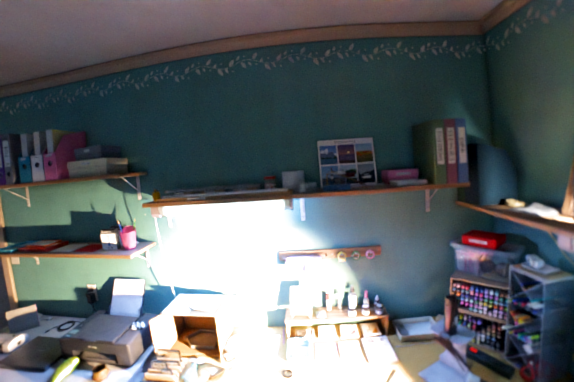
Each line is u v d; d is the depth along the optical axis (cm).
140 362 117.8
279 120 138.5
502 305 101.5
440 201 133.6
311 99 136.1
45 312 163.7
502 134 120.2
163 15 103.8
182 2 96.7
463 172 108.5
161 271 151.5
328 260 141.6
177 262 149.9
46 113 151.8
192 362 118.2
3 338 127.1
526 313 91.4
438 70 128.5
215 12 107.1
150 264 151.7
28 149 130.0
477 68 126.2
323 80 134.8
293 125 138.0
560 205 91.0
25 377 107.2
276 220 142.6
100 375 104.0
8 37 100.4
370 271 139.9
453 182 109.3
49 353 120.6
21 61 122.1
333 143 136.3
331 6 108.7
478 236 113.3
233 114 140.5
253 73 137.8
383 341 121.5
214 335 139.6
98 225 153.5
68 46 115.4
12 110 154.4
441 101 129.7
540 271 86.2
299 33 131.4
